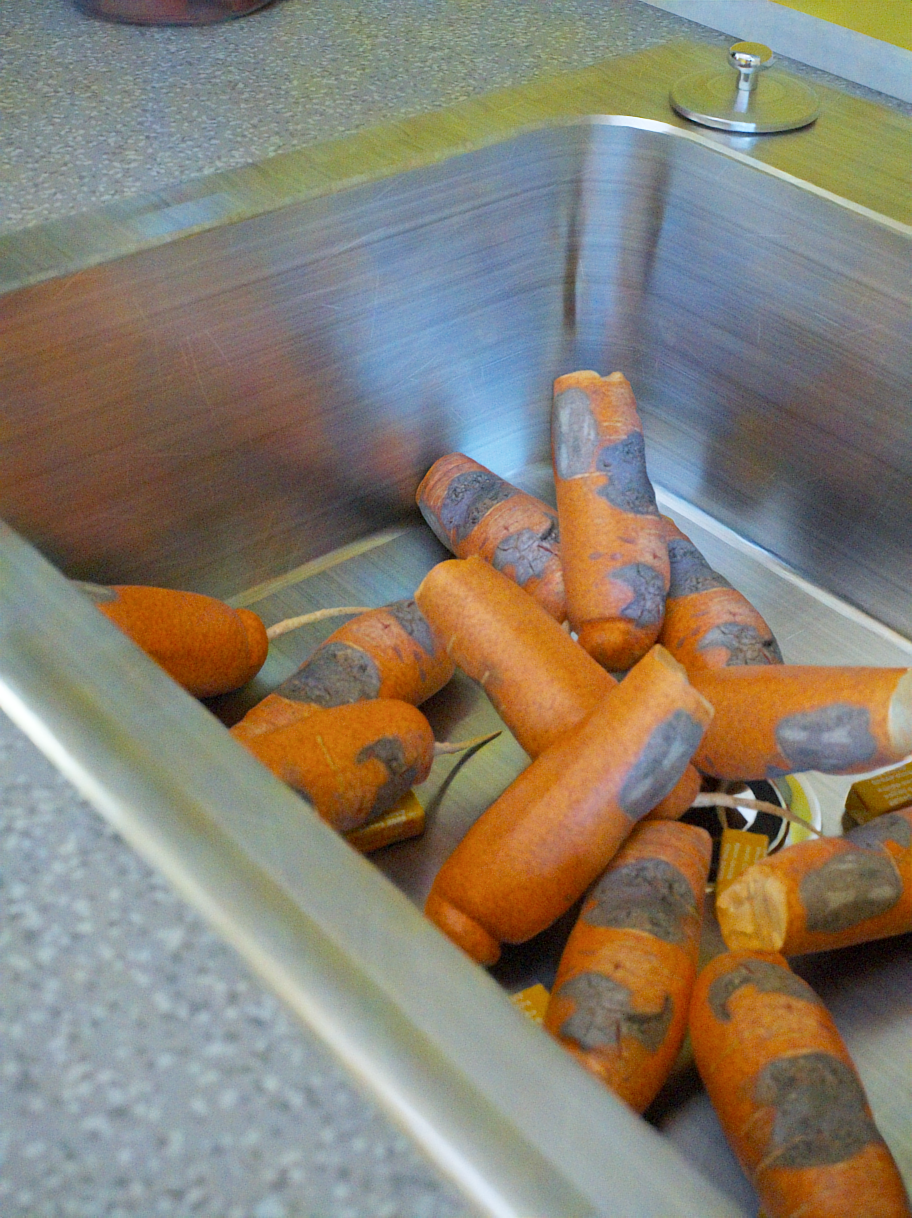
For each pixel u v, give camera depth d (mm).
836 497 722
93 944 357
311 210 663
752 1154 473
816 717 561
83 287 610
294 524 733
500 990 350
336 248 680
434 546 766
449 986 348
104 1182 312
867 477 705
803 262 694
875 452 697
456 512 736
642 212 750
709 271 736
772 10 804
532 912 551
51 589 451
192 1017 343
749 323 728
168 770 397
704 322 748
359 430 734
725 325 739
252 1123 323
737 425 753
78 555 662
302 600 731
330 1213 308
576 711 593
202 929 361
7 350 601
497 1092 327
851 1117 472
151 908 365
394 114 733
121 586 634
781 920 533
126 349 634
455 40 810
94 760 396
